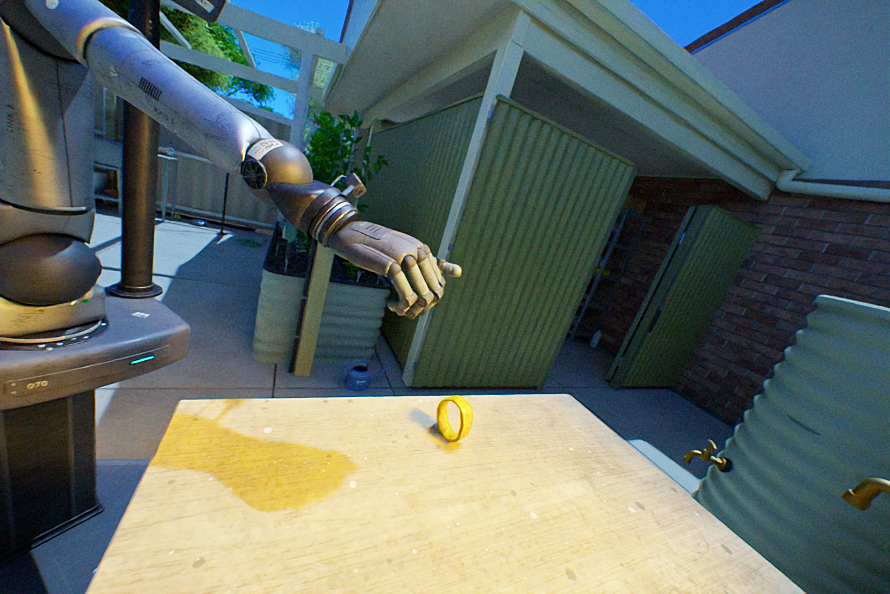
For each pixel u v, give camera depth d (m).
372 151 4.030
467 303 1.928
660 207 3.693
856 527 0.921
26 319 0.467
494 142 1.629
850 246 2.424
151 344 0.557
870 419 0.916
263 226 5.025
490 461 0.451
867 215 2.367
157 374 1.580
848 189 2.395
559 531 0.373
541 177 1.811
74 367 0.474
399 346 2.303
